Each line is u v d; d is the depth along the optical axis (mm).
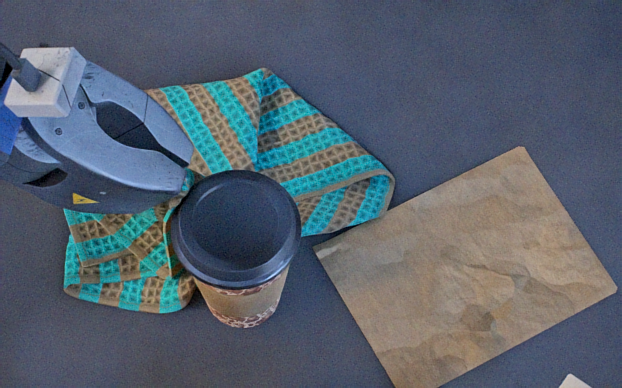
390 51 1214
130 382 1093
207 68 1207
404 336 1107
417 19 1227
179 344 1105
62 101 847
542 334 1108
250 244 1013
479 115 1188
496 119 1187
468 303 1118
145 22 1226
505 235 1142
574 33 1222
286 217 1019
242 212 1024
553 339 1107
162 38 1219
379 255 1135
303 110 1174
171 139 992
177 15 1229
